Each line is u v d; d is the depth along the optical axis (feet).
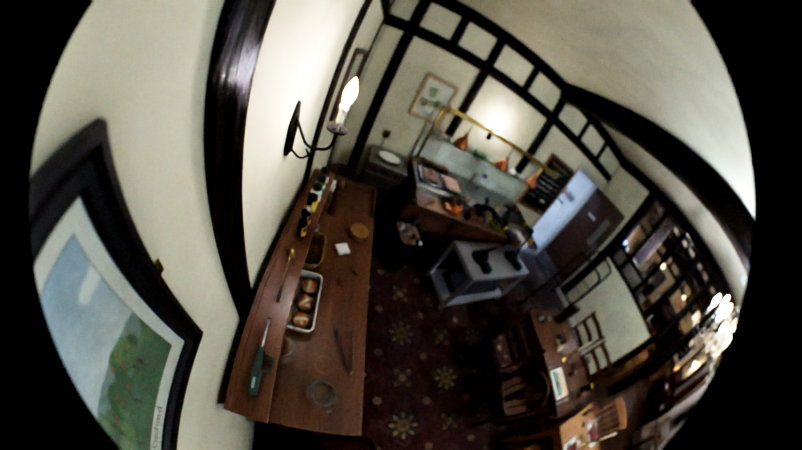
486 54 6.605
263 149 1.526
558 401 3.291
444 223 8.511
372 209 6.071
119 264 0.301
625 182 8.433
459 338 6.913
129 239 0.338
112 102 0.191
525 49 6.223
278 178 2.250
